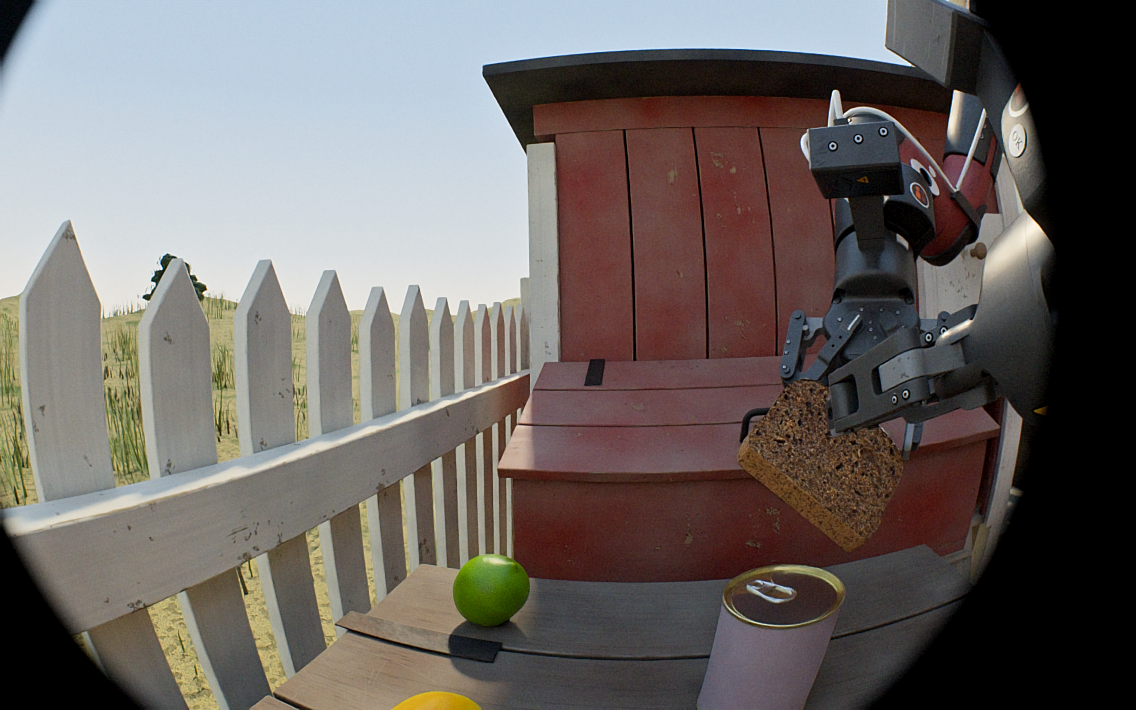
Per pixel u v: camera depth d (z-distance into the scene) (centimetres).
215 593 29.4
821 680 19.3
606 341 82.3
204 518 26.3
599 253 83.5
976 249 58.7
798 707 16.6
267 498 33.0
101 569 16.9
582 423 62.9
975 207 32.9
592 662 28.0
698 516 50.3
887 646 19.6
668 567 50.5
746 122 77.8
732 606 20.8
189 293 31.9
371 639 30.6
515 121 94.4
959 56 9.9
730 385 66.8
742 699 17.4
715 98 79.5
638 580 51.3
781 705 16.3
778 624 17.8
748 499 48.9
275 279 42.1
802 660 16.6
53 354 19.7
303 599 40.1
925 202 27.2
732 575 48.3
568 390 73.0
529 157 86.5
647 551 51.4
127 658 18.4
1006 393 9.1
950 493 40.2
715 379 69.2
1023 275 8.1
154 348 28.2
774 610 19.2
